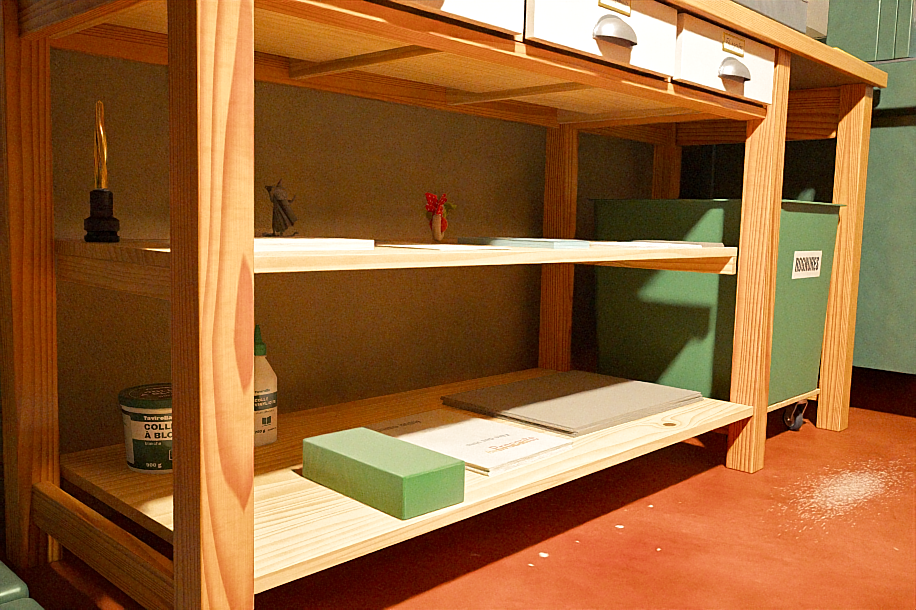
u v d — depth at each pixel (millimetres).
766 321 1648
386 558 1209
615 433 1415
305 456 1127
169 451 1129
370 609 1051
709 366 1827
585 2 1121
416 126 1761
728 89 1444
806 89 2050
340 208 1634
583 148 2206
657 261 1766
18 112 1081
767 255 1623
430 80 1450
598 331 2027
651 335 1922
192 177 740
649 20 1241
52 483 1155
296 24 1048
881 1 2012
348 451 1075
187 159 744
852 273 1988
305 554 878
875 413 2240
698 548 1276
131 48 1198
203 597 774
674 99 1387
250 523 804
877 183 2100
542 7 1056
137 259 958
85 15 935
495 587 1123
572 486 1558
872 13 2027
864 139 1964
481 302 1964
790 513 1442
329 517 988
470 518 1379
